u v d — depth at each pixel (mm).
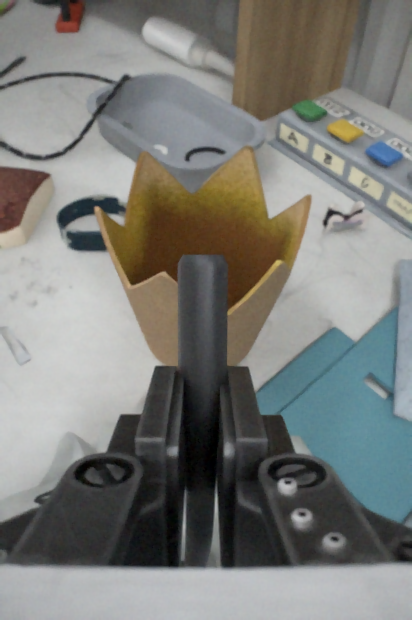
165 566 81
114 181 503
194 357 108
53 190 485
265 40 509
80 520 63
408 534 69
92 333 382
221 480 94
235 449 84
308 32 548
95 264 428
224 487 85
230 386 105
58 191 489
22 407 338
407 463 316
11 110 588
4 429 327
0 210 425
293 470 78
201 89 559
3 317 386
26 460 314
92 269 424
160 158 465
